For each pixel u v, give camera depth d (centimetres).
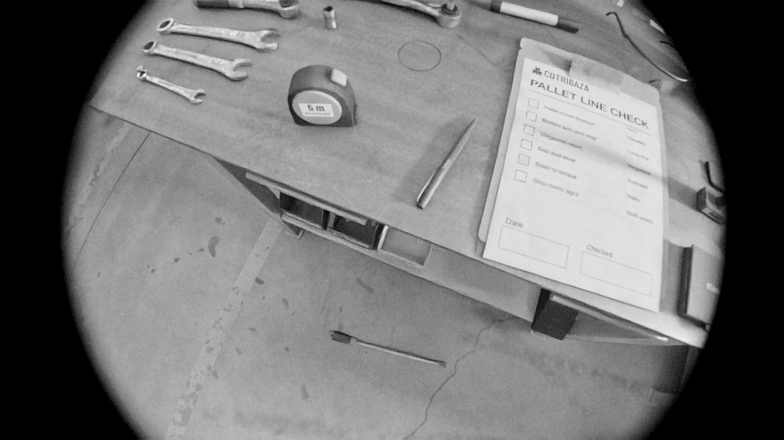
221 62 36.9
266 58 37.9
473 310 110.0
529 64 37.9
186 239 116.4
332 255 115.6
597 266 29.3
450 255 93.5
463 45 39.1
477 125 34.9
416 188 32.1
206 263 113.5
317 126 34.4
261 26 40.0
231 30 38.8
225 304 108.7
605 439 94.7
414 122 34.8
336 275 113.2
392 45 38.8
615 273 29.1
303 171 32.5
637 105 36.5
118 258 113.0
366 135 34.1
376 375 102.4
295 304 109.5
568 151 33.6
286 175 32.4
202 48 38.7
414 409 99.0
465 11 41.5
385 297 110.9
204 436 93.5
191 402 97.0
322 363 103.2
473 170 32.9
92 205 120.4
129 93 36.3
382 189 32.0
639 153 33.9
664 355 104.1
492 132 34.6
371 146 33.7
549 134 34.3
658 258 29.7
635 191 32.2
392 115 35.1
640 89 37.6
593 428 96.3
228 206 121.2
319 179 32.3
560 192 31.9
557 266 29.3
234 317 107.4
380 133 34.3
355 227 95.1
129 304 107.2
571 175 32.6
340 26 39.9
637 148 34.2
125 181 124.4
